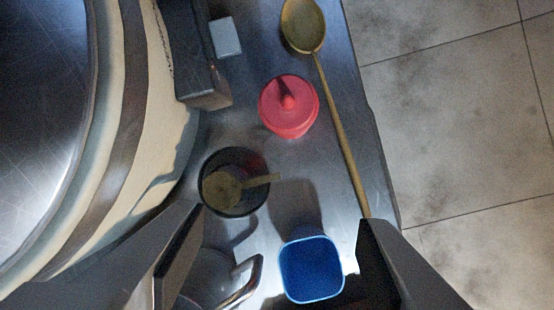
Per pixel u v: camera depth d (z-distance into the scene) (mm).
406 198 1302
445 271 1300
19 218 212
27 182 210
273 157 468
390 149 1302
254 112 468
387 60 1298
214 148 471
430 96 1294
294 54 465
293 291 384
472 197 1293
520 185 1286
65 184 217
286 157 467
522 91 1281
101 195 242
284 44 465
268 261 470
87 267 480
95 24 217
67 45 209
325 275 412
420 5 1291
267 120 297
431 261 1302
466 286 1298
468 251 1296
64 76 209
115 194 263
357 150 463
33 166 210
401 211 1303
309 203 467
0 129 204
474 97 1288
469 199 1293
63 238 234
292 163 467
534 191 1284
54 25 208
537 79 1279
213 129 471
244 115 469
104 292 53
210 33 390
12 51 203
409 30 1293
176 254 74
